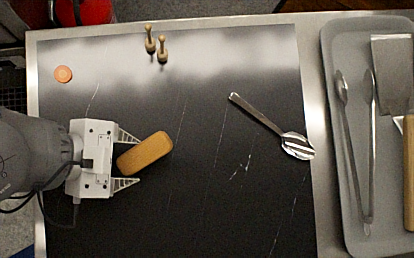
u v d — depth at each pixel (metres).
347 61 0.753
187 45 0.759
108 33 0.762
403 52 0.736
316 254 0.719
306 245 0.720
